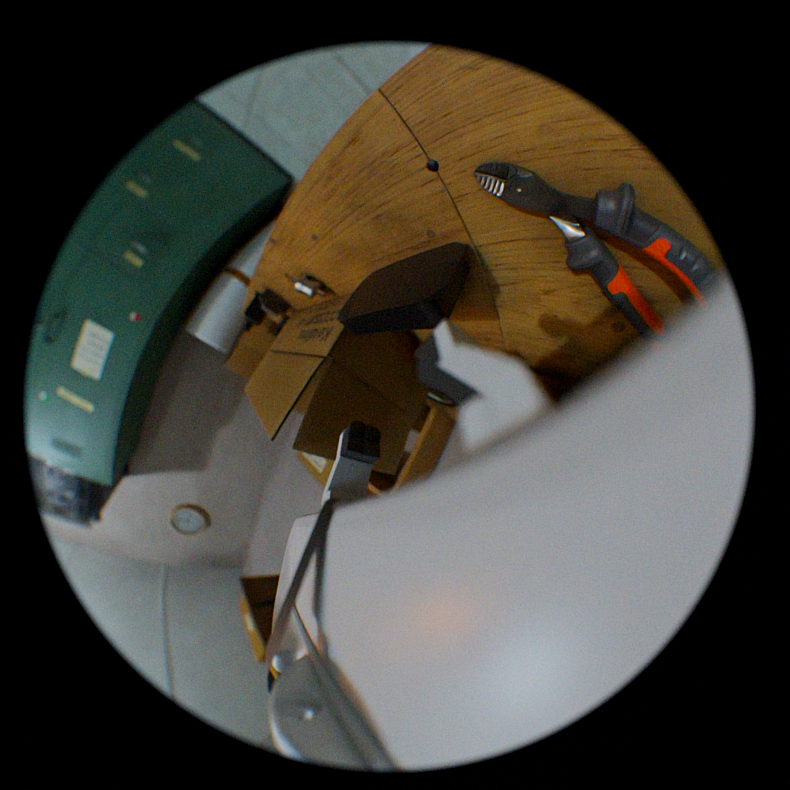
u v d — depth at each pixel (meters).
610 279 0.057
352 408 0.253
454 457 0.713
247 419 1.264
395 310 0.129
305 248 0.189
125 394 0.383
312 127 0.294
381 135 0.051
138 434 0.622
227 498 1.209
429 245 0.135
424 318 0.123
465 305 0.188
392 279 0.152
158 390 0.735
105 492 0.330
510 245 0.098
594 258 0.055
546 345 0.168
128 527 0.534
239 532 1.304
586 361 0.145
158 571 0.617
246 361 0.535
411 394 0.346
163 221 0.277
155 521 0.724
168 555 0.767
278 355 0.335
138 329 0.377
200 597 0.722
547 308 0.128
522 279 0.119
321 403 0.217
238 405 1.193
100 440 0.293
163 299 0.428
